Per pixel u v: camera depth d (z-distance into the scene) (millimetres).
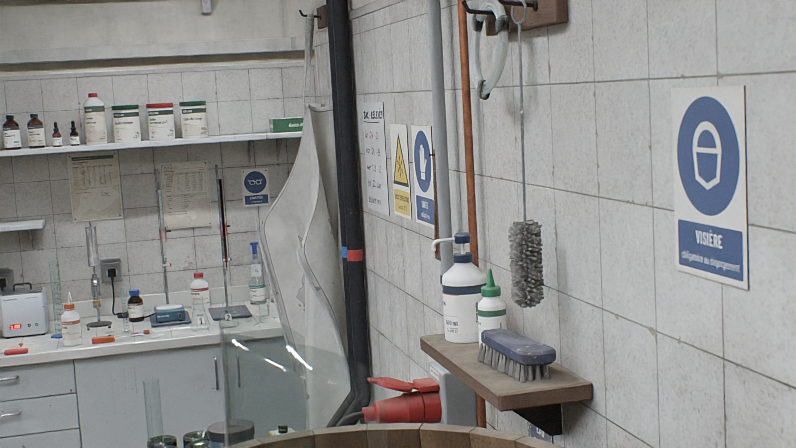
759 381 1130
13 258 4891
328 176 3173
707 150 1187
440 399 2074
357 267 2899
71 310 4390
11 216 4871
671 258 1289
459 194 2070
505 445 1313
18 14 4798
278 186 5161
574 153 1536
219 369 4529
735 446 1186
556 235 1625
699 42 1188
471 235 1939
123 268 5017
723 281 1178
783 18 1037
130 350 4391
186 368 4494
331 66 2912
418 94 2287
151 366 4457
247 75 5072
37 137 4739
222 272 5134
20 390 4335
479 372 1622
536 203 1692
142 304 4808
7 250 4881
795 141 1035
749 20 1092
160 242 5048
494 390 1524
